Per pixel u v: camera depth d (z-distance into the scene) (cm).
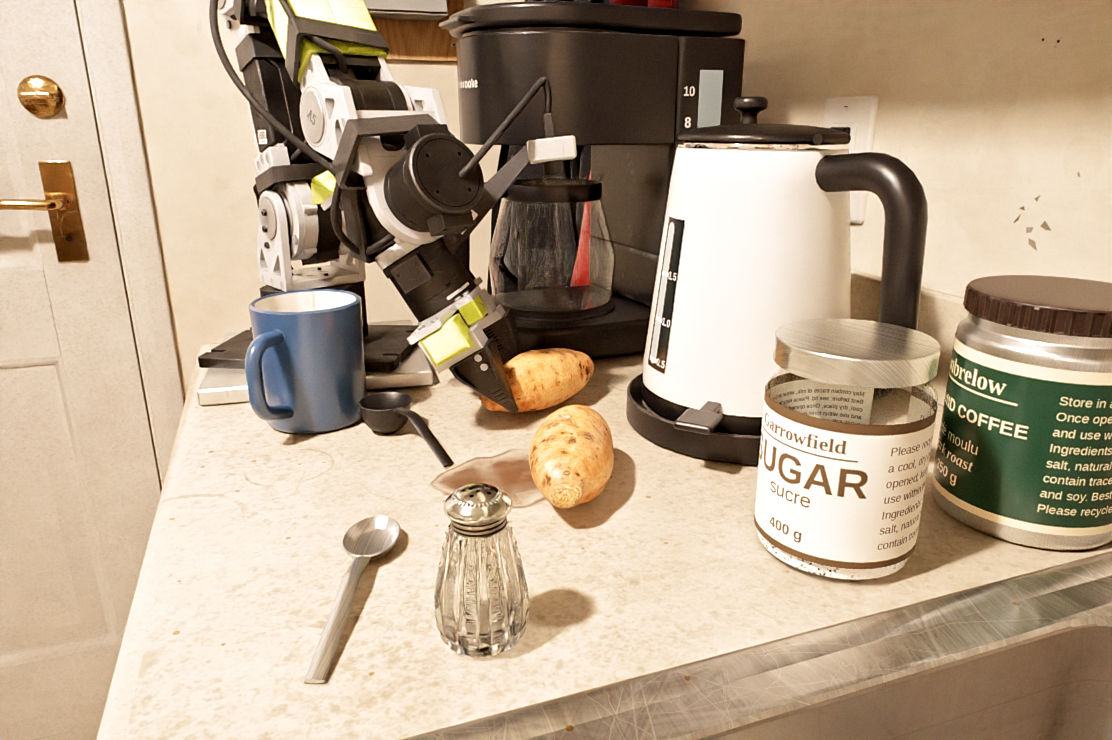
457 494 33.4
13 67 110.1
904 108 66.8
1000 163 58.7
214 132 121.0
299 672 33.5
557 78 66.1
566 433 46.9
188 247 124.4
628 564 41.5
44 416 125.0
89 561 134.4
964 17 60.3
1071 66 52.8
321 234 67.6
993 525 43.6
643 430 57.5
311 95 56.3
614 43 66.7
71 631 136.4
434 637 35.7
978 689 34.9
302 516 46.6
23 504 127.4
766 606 37.9
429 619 37.0
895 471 37.4
